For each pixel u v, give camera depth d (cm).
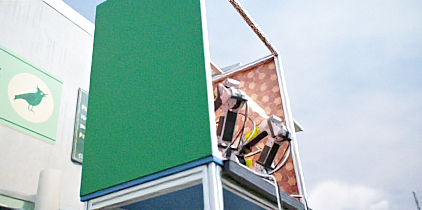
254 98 245.0
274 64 247.0
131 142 152.3
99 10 200.8
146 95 158.1
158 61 162.2
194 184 135.8
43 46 257.3
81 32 293.7
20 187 212.0
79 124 261.3
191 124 140.0
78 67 279.3
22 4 253.1
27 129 226.3
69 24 285.2
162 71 158.6
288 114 224.8
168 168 138.1
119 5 193.0
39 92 242.0
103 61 182.1
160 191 139.4
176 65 155.7
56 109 249.3
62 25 278.6
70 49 278.0
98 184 152.9
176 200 162.9
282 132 192.6
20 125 223.2
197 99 143.1
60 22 277.8
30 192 216.2
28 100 233.2
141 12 181.3
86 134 168.3
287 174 214.5
